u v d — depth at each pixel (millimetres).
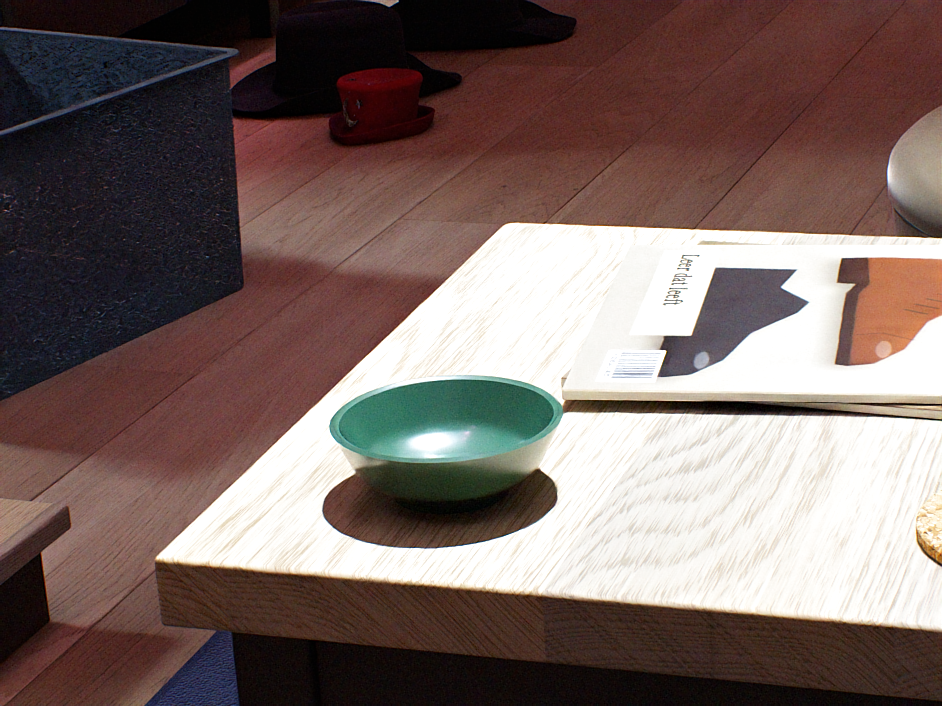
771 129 3365
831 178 3118
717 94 3570
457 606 910
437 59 3906
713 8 4134
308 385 2521
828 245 1235
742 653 878
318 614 932
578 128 3437
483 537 947
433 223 3042
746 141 3314
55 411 2497
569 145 3353
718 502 964
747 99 3531
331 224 3067
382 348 1161
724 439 1025
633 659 894
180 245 3024
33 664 1954
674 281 1197
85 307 2614
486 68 3823
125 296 2665
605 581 902
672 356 1096
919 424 1027
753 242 1281
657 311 1156
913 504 950
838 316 1133
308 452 1042
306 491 1001
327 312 2741
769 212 2995
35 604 2002
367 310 2738
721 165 3209
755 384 1056
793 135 3327
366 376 1126
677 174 3182
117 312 2659
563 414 1065
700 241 1289
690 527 943
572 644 900
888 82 3572
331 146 3431
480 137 3425
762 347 1100
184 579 947
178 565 945
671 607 882
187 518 2213
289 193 3216
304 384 2525
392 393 1017
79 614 2036
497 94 3657
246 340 2668
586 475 998
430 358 1144
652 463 1006
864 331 1111
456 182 3213
